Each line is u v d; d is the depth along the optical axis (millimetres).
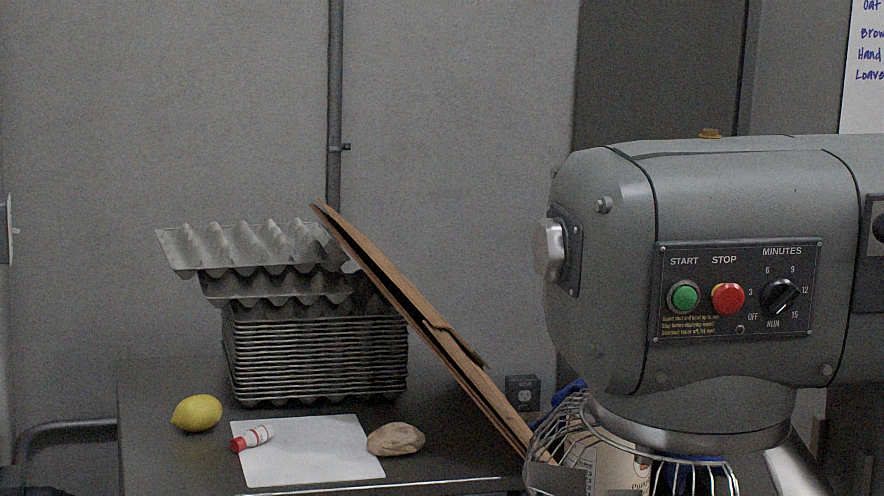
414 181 3373
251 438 2219
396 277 2245
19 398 3287
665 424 1744
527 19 3331
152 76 3160
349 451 2231
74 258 3229
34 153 3145
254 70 3211
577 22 3362
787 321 1700
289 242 2353
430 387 2513
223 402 2411
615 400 1784
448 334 2265
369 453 2227
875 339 1751
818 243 1679
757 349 1719
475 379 2175
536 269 1771
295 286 2350
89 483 3384
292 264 2314
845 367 1761
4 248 2529
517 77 3364
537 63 3366
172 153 3217
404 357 2439
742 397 1730
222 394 2445
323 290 2332
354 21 3235
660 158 1721
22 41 3074
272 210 3309
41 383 3290
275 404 2392
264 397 2368
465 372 2161
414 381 2538
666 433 1750
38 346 3265
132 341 3315
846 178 1705
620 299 1671
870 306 1721
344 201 3345
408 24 3266
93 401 3331
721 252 1654
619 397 1777
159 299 3303
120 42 3124
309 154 3294
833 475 1977
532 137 3414
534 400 3558
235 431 2290
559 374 3605
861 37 2494
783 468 1777
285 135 3268
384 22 3252
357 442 2266
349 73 3265
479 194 3421
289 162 3288
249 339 2340
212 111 3213
